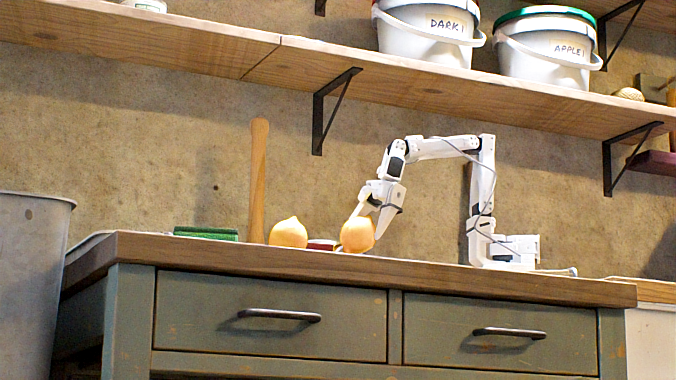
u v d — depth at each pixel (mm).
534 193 2681
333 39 2534
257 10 2468
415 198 2539
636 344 2116
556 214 2695
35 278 1614
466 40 2398
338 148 2482
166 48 2230
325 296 1705
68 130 2234
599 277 2711
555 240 2678
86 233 2207
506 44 2570
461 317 1797
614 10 2812
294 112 2455
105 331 1593
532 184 2684
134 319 1570
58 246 1641
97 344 1786
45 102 2226
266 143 2411
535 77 2508
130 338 1562
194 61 2298
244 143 2389
